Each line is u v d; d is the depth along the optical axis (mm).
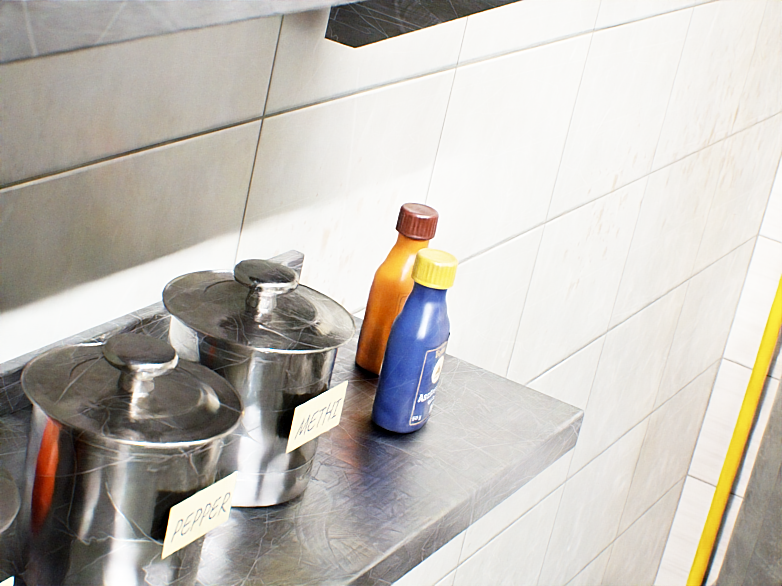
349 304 1492
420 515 1070
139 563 888
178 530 886
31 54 576
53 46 585
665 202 2194
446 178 1578
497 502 1164
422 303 1147
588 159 1890
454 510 1095
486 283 1753
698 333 2569
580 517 2357
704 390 2727
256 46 1216
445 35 1473
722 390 2761
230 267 1292
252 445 1016
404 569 1054
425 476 1119
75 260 1115
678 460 2738
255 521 1021
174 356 895
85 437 863
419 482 1110
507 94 1633
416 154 1505
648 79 1973
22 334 1092
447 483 1116
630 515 2593
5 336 1077
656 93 2015
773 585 2212
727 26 2170
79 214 1101
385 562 1022
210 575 957
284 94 1273
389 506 1072
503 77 1611
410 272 1224
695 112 2175
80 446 865
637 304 2241
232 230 1276
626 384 2326
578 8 1714
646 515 2680
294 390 1012
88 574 886
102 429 858
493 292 1779
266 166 1287
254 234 1306
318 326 1025
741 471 2775
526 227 1797
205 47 1160
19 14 564
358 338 1299
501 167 1682
